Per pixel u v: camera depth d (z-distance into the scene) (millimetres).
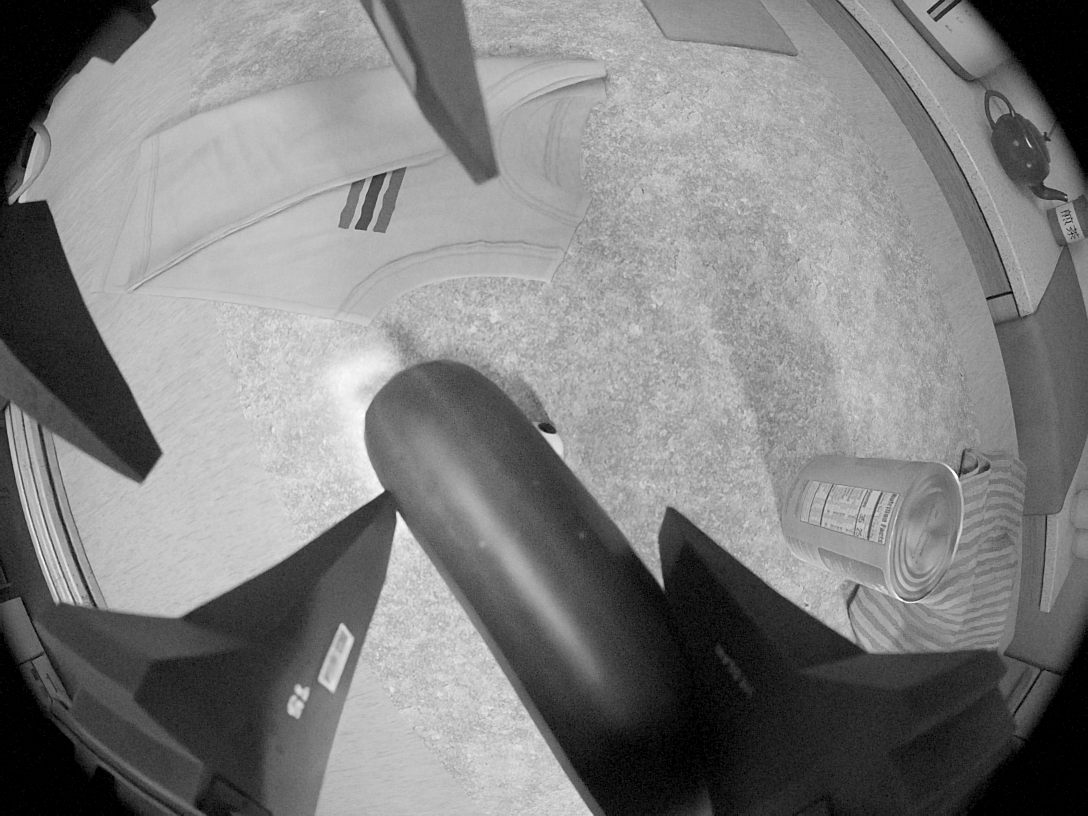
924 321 292
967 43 245
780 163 281
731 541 265
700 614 82
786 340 274
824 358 277
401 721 241
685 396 265
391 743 239
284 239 241
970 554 251
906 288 291
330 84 235
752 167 278
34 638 757
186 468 233
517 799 243
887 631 253
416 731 239
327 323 245
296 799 50
